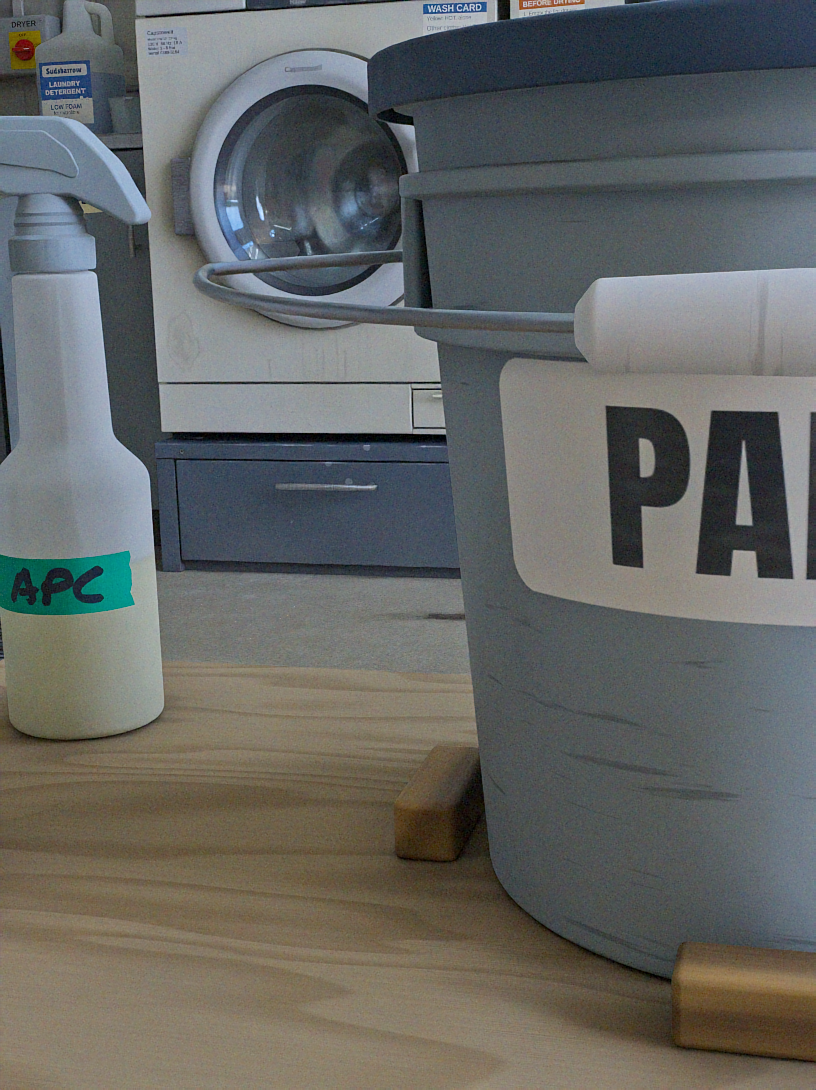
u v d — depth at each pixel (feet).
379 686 2.391
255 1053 1.352
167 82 9.492
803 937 1.381
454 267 1.459
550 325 1.063
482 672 1.589
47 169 2.074
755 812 1.359
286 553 9.924
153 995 1.458
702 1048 1.330
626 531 1.343
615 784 1.426
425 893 1.659
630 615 1.366
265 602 9.292
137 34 9.476
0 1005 1.448
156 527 10.965
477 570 1.546
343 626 8.696
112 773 2.048
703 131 1.213
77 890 1.692
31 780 2.032
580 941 1.512
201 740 2.167
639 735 1.394
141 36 9.473
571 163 1.262
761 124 1.194
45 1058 1.354
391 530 9.709
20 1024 1.413
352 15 9.119
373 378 9.557
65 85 10.664
